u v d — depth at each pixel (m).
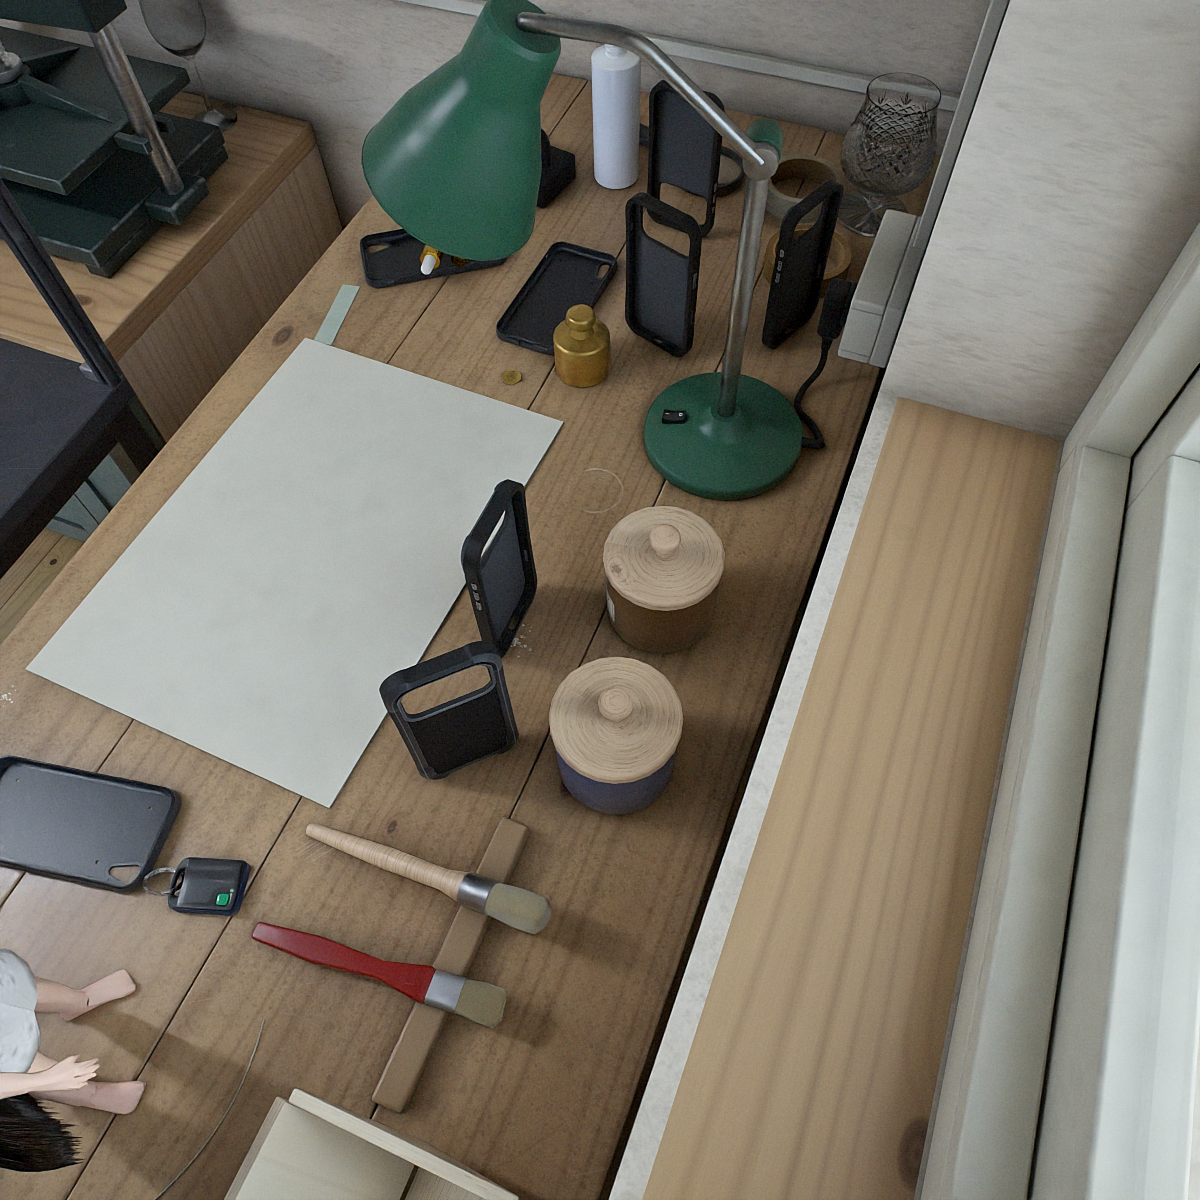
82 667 0.771
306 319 0.985
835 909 0.487
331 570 0.816
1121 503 0.564
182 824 0.703
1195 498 0.505
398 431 0.898
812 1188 0.424
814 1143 0.433
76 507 1.676
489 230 0.669
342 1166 0.539
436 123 0.621
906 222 0.844
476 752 0.709
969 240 0.555
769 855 0.503
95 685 0.762
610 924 0.659
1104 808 0.445
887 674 0.557
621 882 0.674
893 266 0.814
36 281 0.898
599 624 0.788
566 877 0.677
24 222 0.853
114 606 0.801
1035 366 0.608
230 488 0.866
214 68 1.440
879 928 0.482
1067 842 0.458
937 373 0.643
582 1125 0.595
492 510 0.653
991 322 0.594
